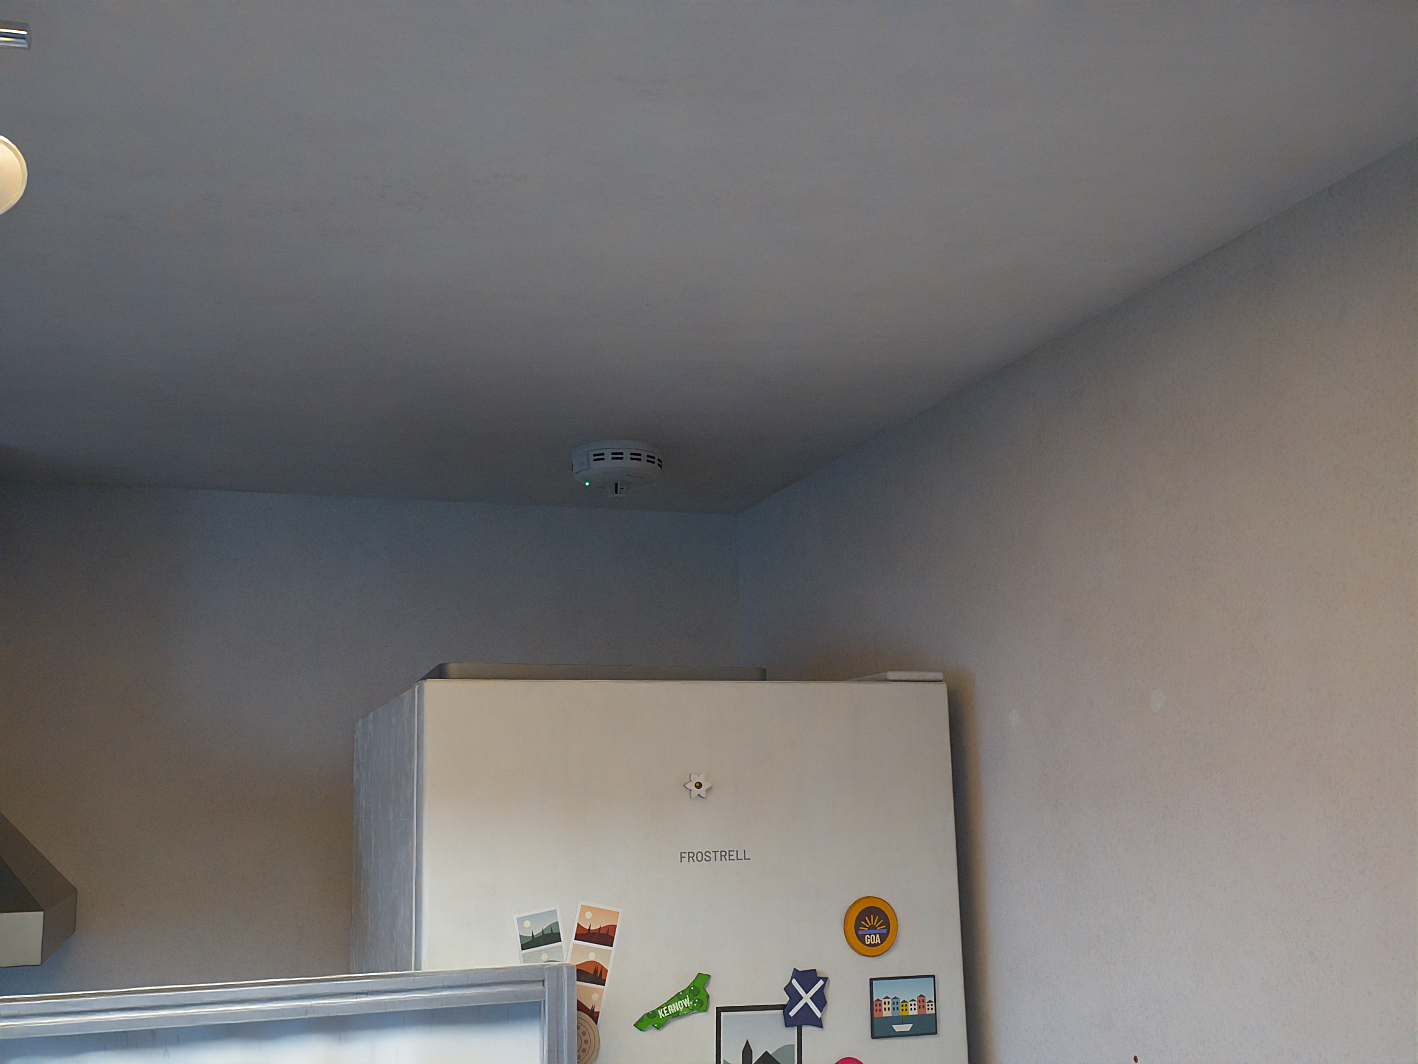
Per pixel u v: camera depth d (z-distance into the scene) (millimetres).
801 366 1591
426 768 1403
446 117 999
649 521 2342
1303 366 1170
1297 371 1176
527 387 1643
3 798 1946
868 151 1068
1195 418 1295
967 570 1670
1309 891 1142
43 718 1981
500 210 1156
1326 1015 1121
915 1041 1526
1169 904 1305
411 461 1975
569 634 2261
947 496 1722
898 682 1598
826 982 1498
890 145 1059
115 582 2045
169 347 1470
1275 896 1178
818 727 1553
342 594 2151
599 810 1453
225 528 2110
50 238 1188
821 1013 1495
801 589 2129
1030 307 1418
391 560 2186
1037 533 1533
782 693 1546
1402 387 1072
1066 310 1430
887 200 1156
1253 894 1202
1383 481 1086
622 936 1438
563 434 1853
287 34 887
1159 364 1347
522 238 1214
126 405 1672
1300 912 1151
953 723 1688
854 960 1519
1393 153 1089
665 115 1004
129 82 940
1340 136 1064
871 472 1920
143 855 1993
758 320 1435
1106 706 1406
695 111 999
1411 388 1064
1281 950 1169
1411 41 931
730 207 1162
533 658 2234
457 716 1421
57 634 2006
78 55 905
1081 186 1139
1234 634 1236
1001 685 1590
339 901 2071
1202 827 1266
